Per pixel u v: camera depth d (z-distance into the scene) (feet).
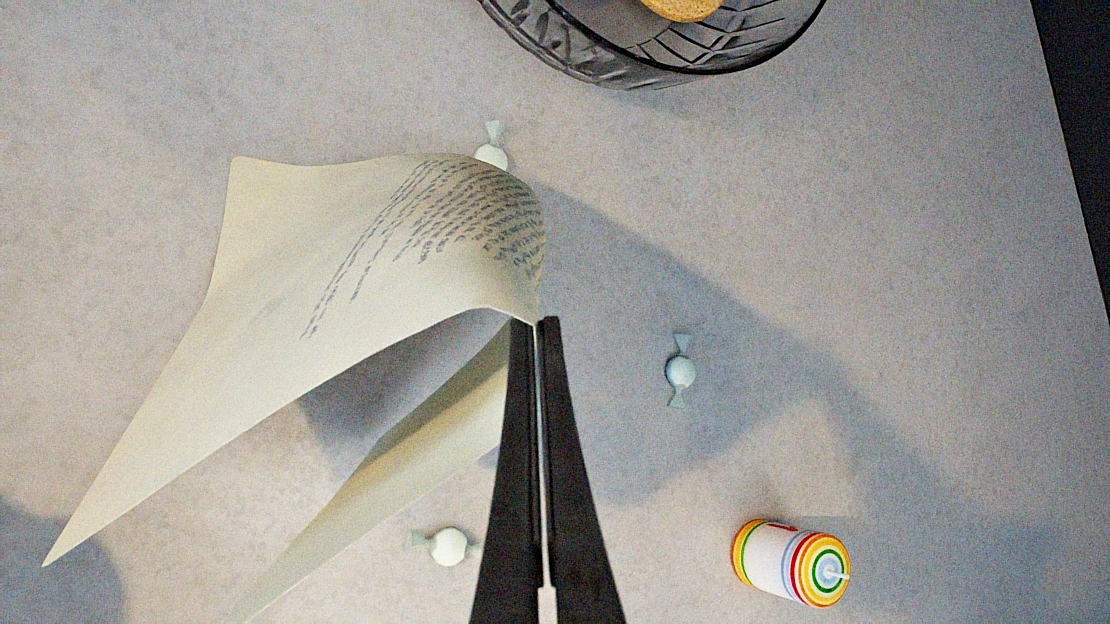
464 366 1.249
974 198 1.993
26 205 1.119
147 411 0.943
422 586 1.325
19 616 1.083
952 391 1.910
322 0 1.319
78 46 1.160
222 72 1.244
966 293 1.956
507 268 0.650
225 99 1.243
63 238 1.136
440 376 1.363
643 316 1.548
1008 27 2.098
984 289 1.986
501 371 0.814
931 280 1.905
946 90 1.975
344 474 1.282
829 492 1.722
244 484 1.217
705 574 1.569
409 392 1.337
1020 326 2.036
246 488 1.218
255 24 1.270
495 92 1.444
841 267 1.782
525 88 1.470
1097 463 2.136
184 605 1.170
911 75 1.923
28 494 1.097
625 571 1.492
